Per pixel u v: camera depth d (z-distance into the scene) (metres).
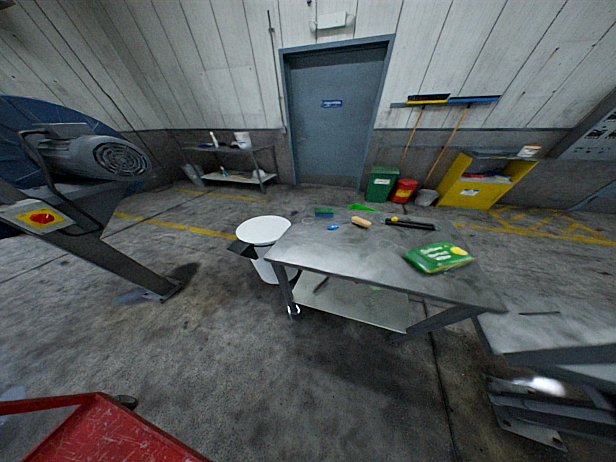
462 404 0.795
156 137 3.178
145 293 1.304
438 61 1.691
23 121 0.712
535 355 0.427
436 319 0.625
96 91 2.396
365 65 1.958
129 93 2.704
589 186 2.085
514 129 1.897
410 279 0.509
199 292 1.333
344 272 0.536
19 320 1.169
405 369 0.908
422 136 2.190
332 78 2.127
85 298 1.305
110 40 2.393
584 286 1.320
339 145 2.711
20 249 1.823
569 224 2.048
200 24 1.994
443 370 0.902
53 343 1.044
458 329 1.072
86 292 1.351
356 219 0.754
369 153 2.534
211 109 2.722
